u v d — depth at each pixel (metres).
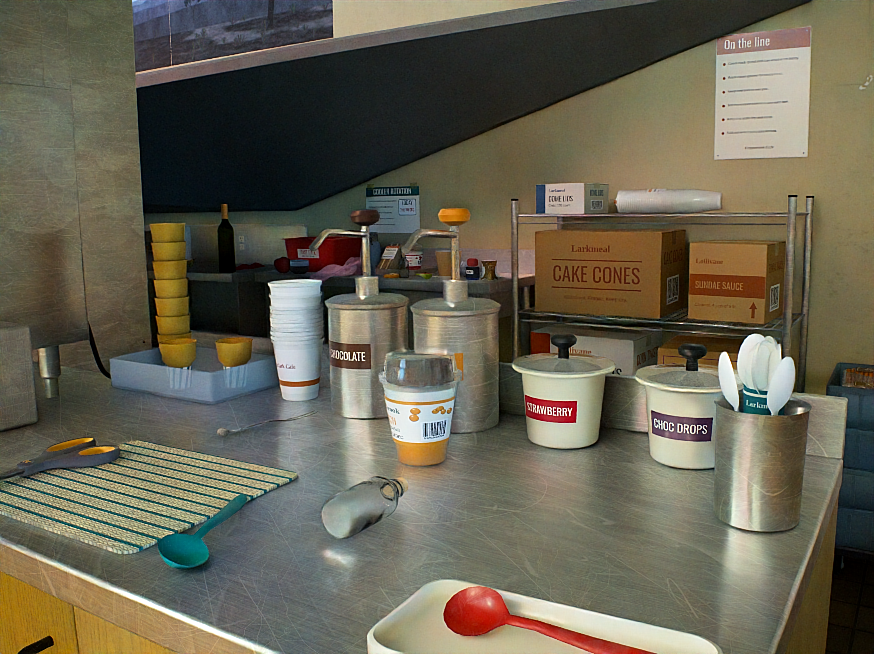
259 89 2.955
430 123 3.208
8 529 0.711
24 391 1.053
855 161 2.591
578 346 2.818
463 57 2.820
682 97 2.868
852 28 2.540
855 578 2.444
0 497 0.783
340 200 3.779
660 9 2.606
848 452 2.329
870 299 2.622
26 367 1.053
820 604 0.794
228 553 0.662
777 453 0.669
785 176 2.716
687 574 0.610
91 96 1.983
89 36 1.964
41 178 1.304
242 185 3.629
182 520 0.724
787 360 0.644
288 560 0.648
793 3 2.584
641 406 0.989
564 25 2.672
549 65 2.876
